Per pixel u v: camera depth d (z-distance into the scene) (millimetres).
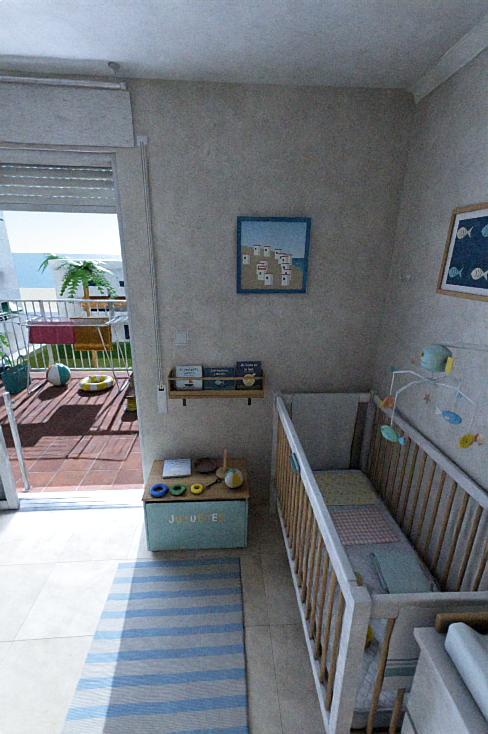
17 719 1299
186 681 1401
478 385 1248
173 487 1888
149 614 1651
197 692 1367
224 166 1685
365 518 1758
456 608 830
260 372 2017
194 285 1865
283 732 1266
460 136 1345
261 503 2380
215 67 1455
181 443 2188
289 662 1473
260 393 1982
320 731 1270
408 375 1710
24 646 1528
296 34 1238
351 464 2315
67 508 2325
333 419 2070
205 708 1322
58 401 3999
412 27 1203
